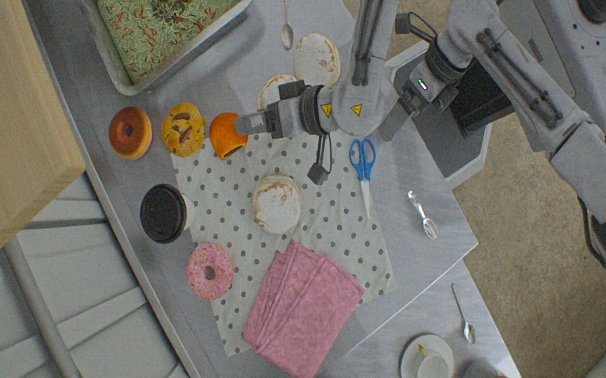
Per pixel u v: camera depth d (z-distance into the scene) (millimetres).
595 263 1712
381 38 533
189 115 831
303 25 861
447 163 1493
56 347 420
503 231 1724
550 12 566
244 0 762
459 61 595
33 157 221
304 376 781
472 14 550
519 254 1718
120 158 844
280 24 861
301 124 644
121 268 737
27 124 222
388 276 826
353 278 814
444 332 917
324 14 863
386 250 830
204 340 820
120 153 810
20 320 420
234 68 856
